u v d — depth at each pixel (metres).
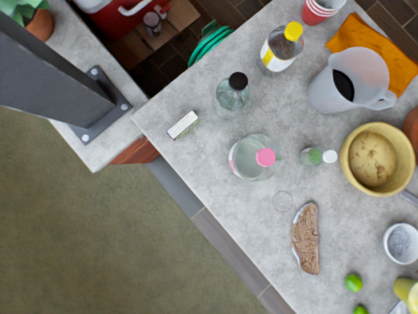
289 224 0.959
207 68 1.009
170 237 1.774
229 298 1.753
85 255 1.723
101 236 1.744
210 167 0.964
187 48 1.940
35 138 1.790
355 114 1.029
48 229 1.726
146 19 1.389
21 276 1.681
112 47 1.477
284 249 0.947
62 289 1.689
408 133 1.015
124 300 1.706
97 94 0.824
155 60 1.912
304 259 0.937
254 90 1.012
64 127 0.983
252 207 0.957
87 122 0.933
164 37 1.506
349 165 0.990
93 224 1.750
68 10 1.039
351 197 0.988
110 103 0.942
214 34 1.265
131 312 1.701
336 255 0.958
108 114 0.993
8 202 1.729
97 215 1.758
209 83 1.003
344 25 1.068
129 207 1.779
